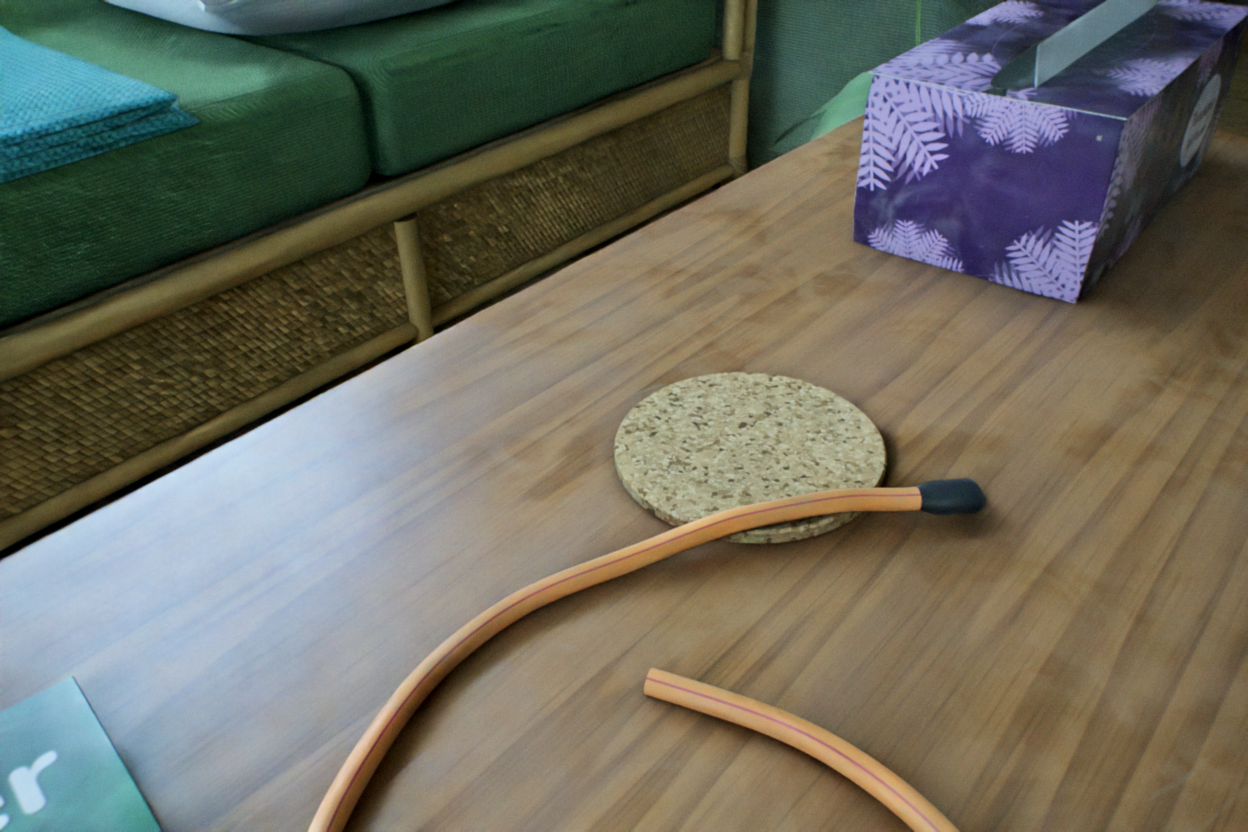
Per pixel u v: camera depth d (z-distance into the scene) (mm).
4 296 740
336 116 898
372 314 1003
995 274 487
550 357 443
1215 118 586
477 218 1065
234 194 850
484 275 1104
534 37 1045
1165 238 527
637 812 260
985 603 317
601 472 376
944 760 270
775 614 315
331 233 921
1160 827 253
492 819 259
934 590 322
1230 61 560
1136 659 297
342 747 278
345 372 997
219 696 293
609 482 371
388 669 300
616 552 328
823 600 320
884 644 304
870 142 497
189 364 869
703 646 305
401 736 281
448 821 259
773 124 1456
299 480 376
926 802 252
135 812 251
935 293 484
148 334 830
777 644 305
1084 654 299
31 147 730
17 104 758
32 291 754
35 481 802
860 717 282
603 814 259
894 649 302
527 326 466
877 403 409
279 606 323
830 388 419
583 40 1099
